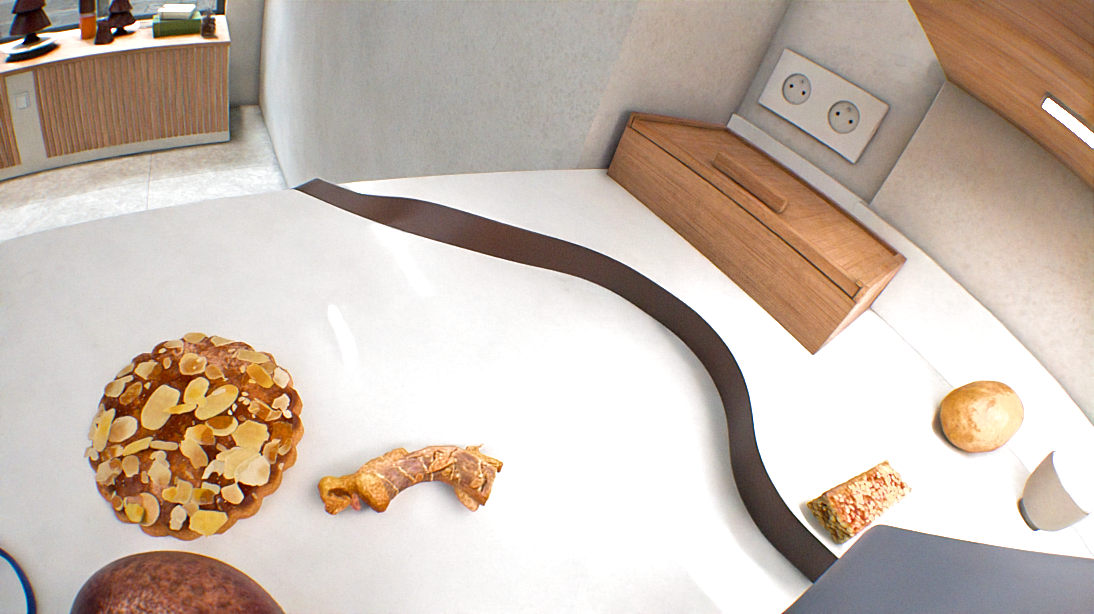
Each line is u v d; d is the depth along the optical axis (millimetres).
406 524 172
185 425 152
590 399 254
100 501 126
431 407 219
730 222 396
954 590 105
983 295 380
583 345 285
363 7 869
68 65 1220
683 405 271
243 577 98
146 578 77
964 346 394
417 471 179
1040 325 332
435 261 301
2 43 1166
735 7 444
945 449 321
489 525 183
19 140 1220
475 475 183
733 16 452
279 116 1811
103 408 142
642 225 432
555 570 176
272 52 1840
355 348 230
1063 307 309
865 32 429
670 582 184
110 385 149
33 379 142
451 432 212
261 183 1806
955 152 375
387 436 199
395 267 285
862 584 124
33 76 1119
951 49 239
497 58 549
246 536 145
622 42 401
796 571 202
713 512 219
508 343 267
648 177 456
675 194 435
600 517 201
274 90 1864
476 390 235
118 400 148
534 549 181
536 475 209
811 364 349
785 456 263
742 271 397
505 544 179
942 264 411
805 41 488
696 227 425
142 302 199
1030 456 338
